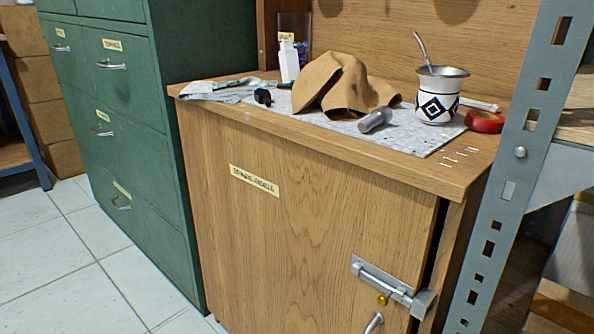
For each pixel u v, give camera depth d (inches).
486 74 29.43
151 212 47.88
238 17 36.51
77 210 72.10
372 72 37.04
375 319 22.17
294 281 28.38
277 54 38.87
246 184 28.71
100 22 38.43
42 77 74.47
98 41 40.78
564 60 11.72
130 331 46.11
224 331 46.24
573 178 12.71
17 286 53.09
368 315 23.23
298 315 29.72
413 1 31.68
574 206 23.90
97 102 48.97
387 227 19.57
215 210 34.43
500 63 28.44
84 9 40.58
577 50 11.41
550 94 12.30
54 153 80.68
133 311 49.05
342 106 22.02
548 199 13.51
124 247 61.66
